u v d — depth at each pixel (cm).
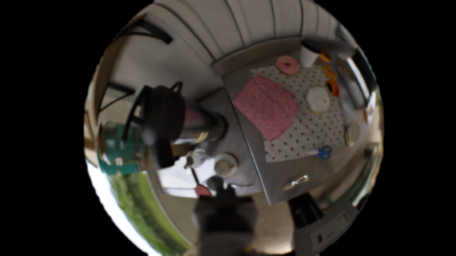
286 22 12.7
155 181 63.0
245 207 9.9
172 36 12.3
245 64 32.8
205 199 11.2
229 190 11.8
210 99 49.1
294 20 10.0
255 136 30.2
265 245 79.3
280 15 9.6
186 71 28.7
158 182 65.8
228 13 10.6
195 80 35.7
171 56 19.1
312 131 23.7
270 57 30.0
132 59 8.8
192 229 60.1
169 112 14.5
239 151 41.6
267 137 27.7
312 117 23.9
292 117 25.5
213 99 48.5
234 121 43.5
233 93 34.0
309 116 24.4
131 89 18.3
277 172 26.7
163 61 19.0
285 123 25.4
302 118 25.3
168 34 10.8
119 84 10.8
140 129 13.6
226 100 45.8
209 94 50.4
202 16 9.7
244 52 26.3
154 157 13.5
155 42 10.5
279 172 26.5
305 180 20.8
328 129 21.2
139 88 21.3
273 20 13.2
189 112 20.5
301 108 25.5
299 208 37.6
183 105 18.4
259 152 29.3
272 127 26.1
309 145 23.8
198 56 24.6
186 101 20.6
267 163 28.1
